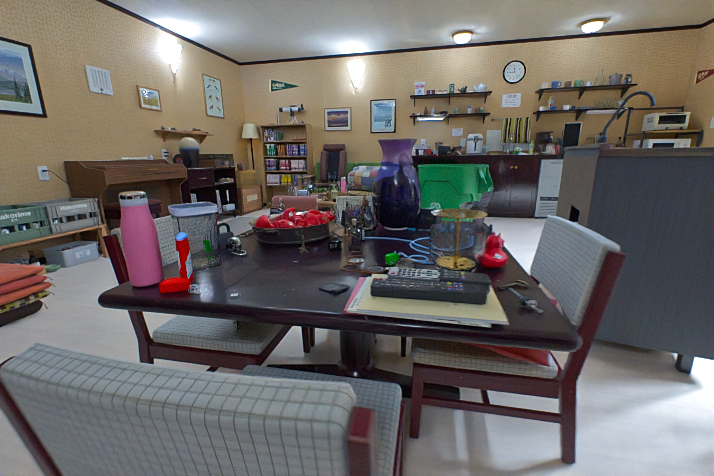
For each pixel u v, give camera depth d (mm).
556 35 4378
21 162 2651
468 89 4807
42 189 2801
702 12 3709
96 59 3193
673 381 1288
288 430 292
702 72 4015
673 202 1198
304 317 639
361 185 4599
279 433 295
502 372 937
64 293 2203
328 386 321
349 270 864
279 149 5434
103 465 381
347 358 1157
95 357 372
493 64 4661
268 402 305
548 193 4398
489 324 565
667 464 946
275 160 5497
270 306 667
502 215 4640
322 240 1183
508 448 1004
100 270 2648
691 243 1203
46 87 2797
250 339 1043
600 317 834
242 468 324
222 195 4914
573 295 902
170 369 349
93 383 335
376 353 1494
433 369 968
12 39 2562
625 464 948
